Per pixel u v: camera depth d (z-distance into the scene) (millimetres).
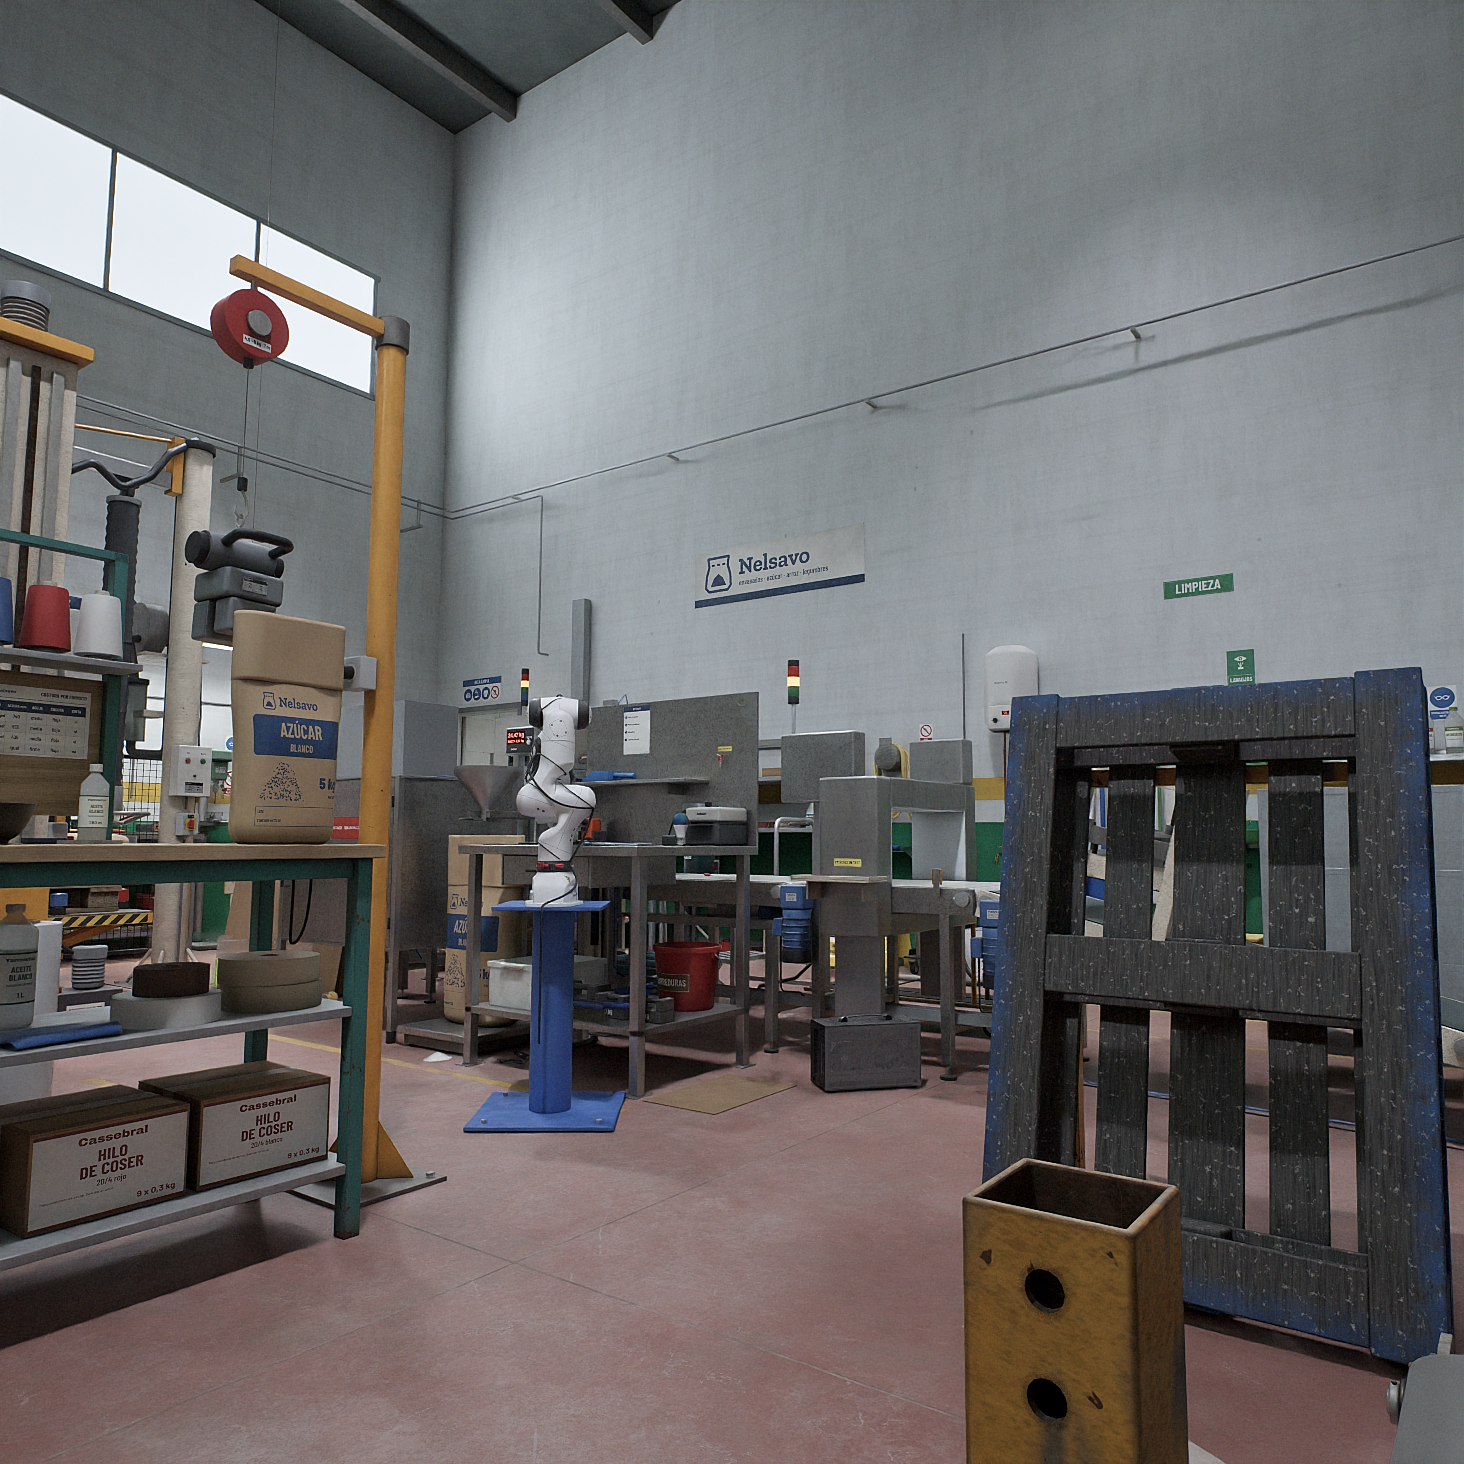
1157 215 6775
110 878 1982
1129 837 2353
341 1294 2041
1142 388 6743
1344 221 6133
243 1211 2491
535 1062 3354
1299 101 6329
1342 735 2035
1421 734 1957
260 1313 1958
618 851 3683
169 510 8609
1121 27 7015
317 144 9895
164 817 6369
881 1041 3741
